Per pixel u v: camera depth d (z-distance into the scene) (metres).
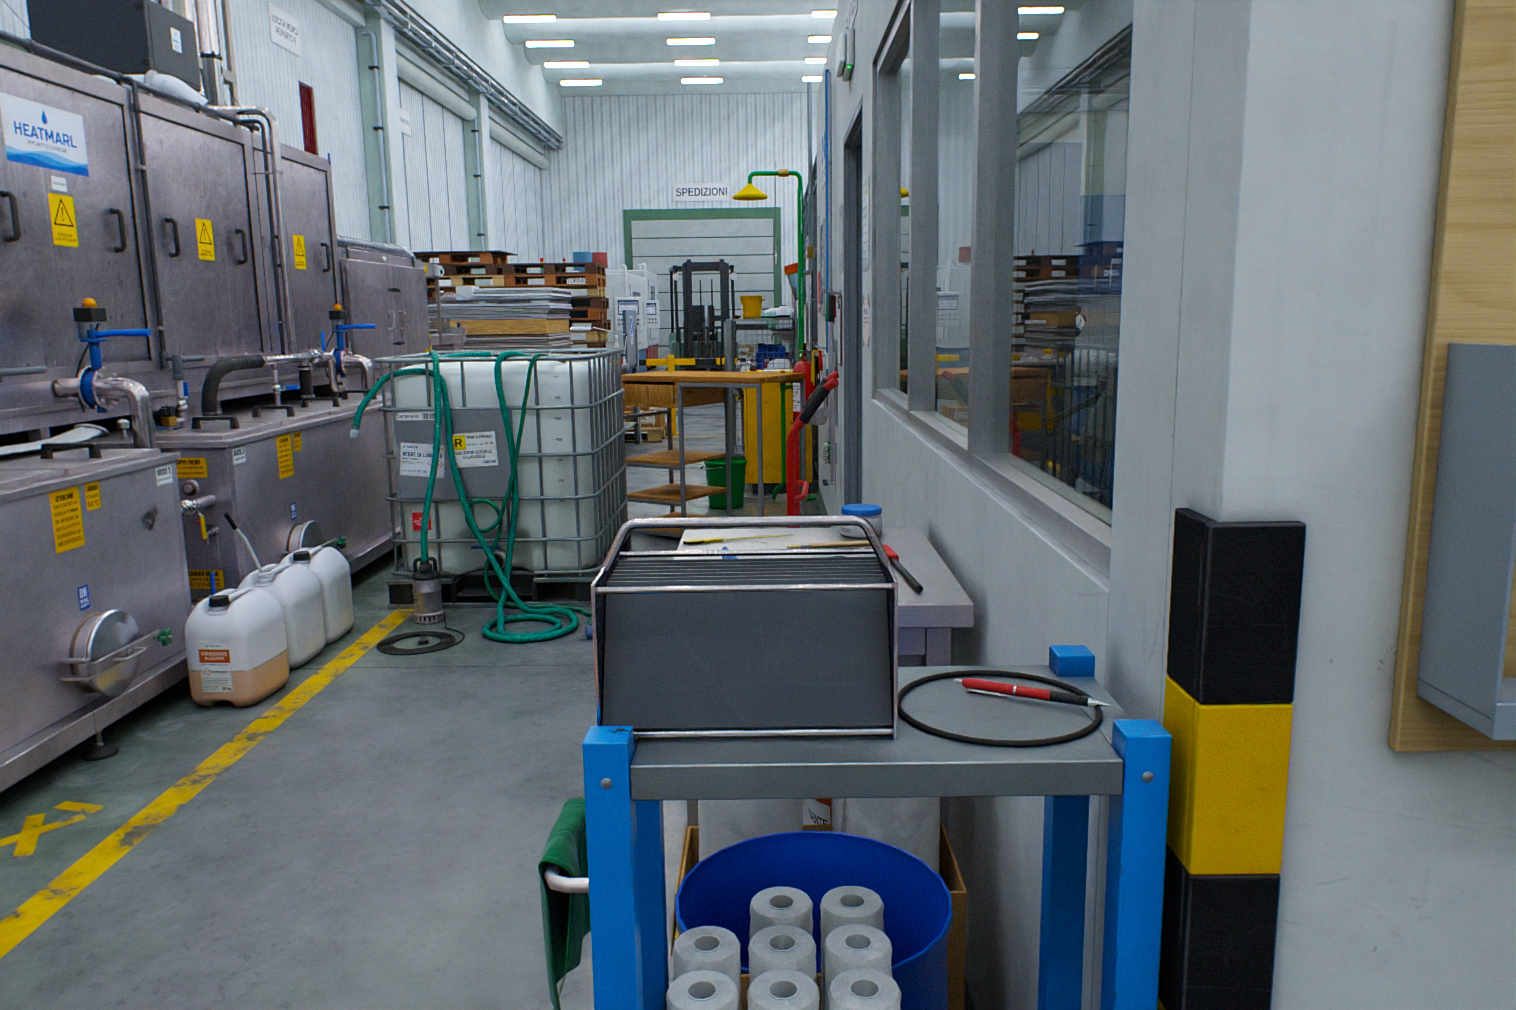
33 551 3.115
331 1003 2.117
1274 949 0.847
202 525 4.088
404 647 4.417
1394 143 0.753
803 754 0.856
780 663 0.899
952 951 1.529
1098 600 1.100
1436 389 0.770
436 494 4.908
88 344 4.065
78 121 4.241
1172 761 0.869
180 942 2.333
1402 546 0.803
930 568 1.900
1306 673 0.820
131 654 3.390
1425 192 0.759
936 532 2.172
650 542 6.403
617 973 0.869
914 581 1.762
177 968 2.239
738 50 25.050
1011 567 1.497
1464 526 0.749
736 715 0.887
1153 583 0.941
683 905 1.331
